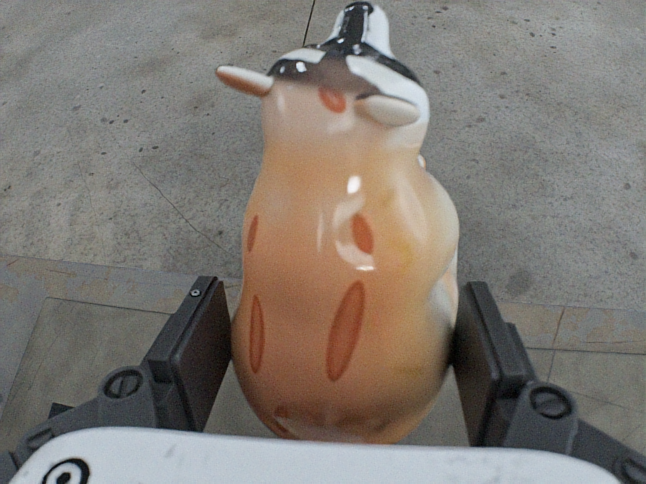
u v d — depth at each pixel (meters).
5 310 0.350
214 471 0.058
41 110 1.421
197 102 1.368
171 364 0.098
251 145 1.252
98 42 1.611
